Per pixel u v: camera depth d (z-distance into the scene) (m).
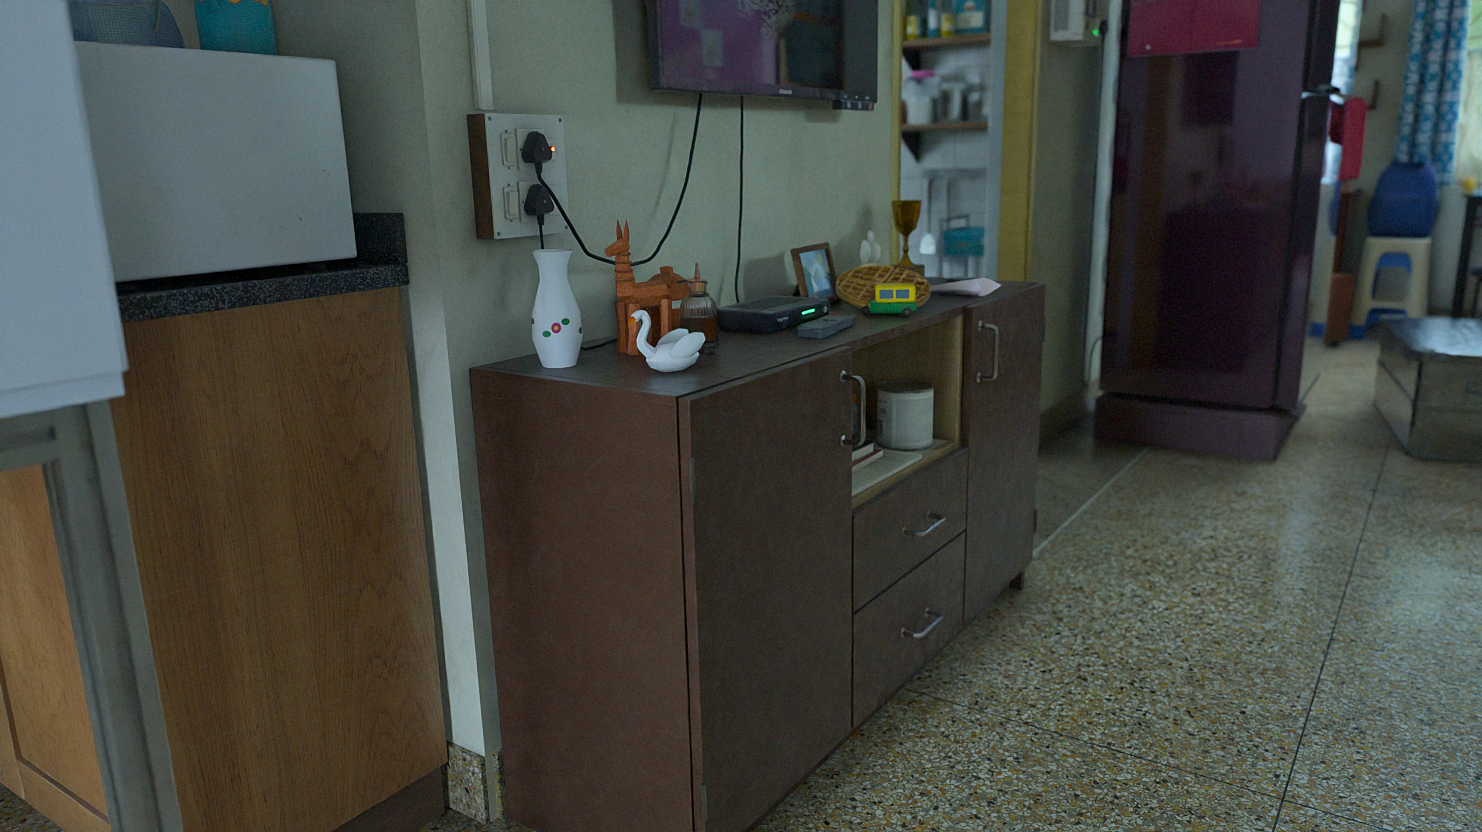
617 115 1.657
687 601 1.301
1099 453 3.489
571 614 1.429
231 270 1.268
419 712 1.555
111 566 0.923
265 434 1.298
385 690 1.498
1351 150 3.270
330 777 1.438
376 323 1.413
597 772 1.468
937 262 4.566
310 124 1.326
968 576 2.064
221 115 1.231
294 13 1.470
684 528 1.278
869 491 1.703
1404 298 5.552
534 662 1.498
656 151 1.746
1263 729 1.812
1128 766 1.713
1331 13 3.016
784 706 1.509
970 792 1.653
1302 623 2.210
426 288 1.429
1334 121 3.204
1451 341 3.445
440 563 1.543
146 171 1.169
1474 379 3.237
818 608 1.560
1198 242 3.350
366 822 1.510
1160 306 3.459
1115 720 1.852
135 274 1.172
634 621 1.360
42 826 1.624
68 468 0.875
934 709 1.903
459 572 1.521
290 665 1.366
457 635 1.557
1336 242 5.383
